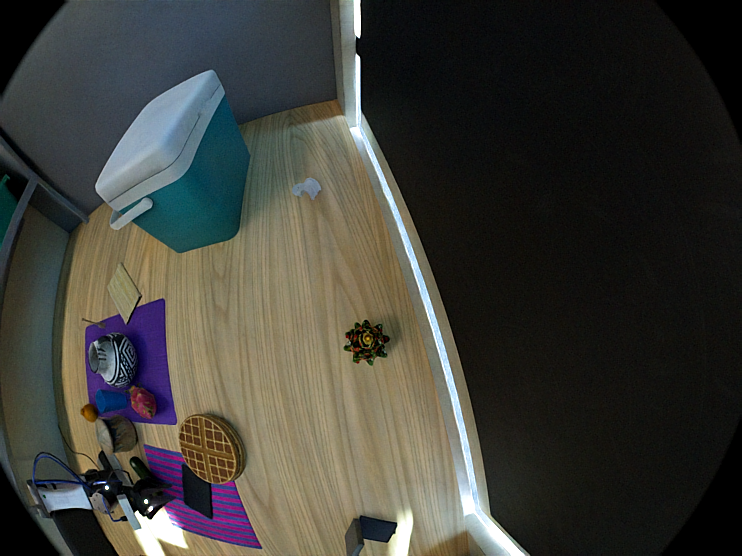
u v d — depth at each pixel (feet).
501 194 0.659
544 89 0.319
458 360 1.419
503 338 0.826
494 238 0.768
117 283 1.663
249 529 1.005
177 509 0.962
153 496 0.818
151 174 0.895
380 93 1.404
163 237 1.475
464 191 0.878
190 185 1.135
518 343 0.728
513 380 0.774
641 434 0.169
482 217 0.808
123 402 1.224
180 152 0.942
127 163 0.759
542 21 0.184
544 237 0.521
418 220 1.500
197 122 1.063
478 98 0.568
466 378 1.244
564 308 0.487
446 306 1.374
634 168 0.188
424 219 1.395
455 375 1.509
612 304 0.318
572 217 0.403
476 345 1.071
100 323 1.443
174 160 0.924
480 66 0.476
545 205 0.485
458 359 1.417
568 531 0.258
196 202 1.269
